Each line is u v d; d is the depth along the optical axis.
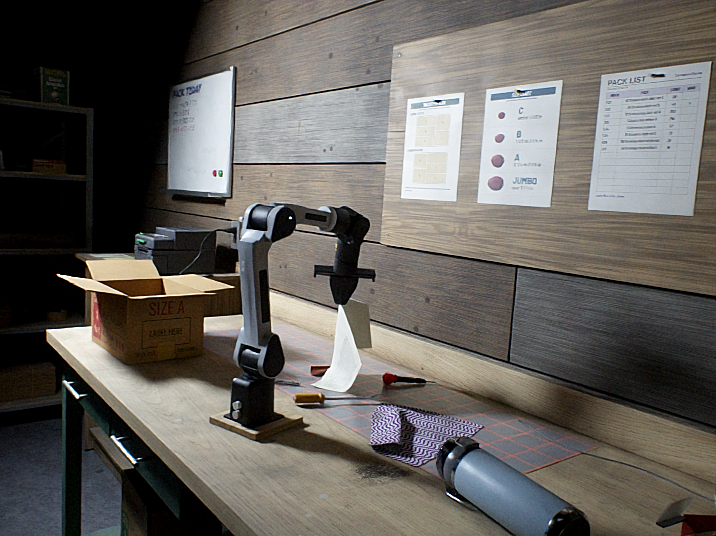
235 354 1.280
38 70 3.330
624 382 1.288
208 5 2.838
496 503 0.902
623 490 1.084
